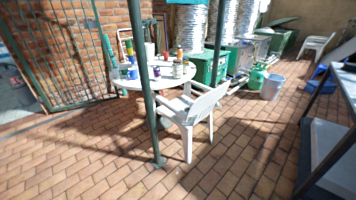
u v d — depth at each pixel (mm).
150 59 1631
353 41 3228
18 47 1527
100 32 1702
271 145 1444
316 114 1860
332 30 4610
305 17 5003
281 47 4224
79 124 1787
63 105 2075
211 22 3059
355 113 635
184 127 1138
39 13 1547
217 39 1224
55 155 1377
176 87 2641
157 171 1234
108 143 1513
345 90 809
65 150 1432
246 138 1539
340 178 886
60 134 1633
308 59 4123
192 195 1059
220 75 2665
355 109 641
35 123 1810
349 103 717
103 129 1703
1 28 1345
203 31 2562
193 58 2332
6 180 1149
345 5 4187
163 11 2659
